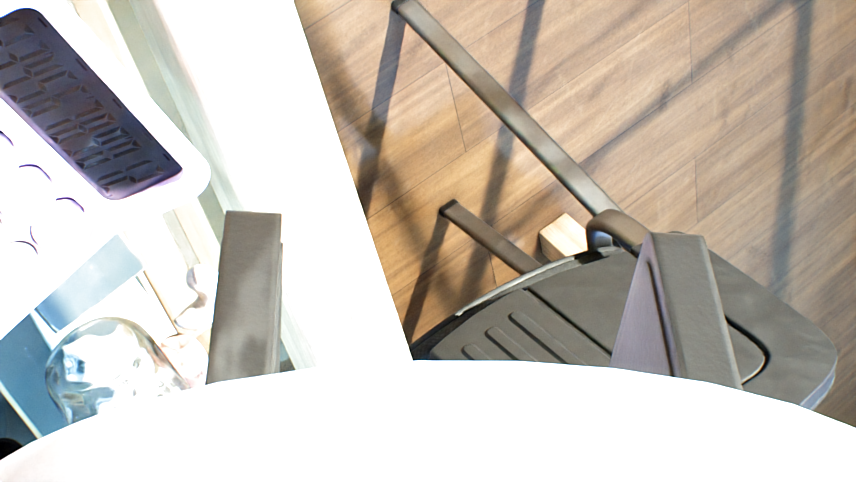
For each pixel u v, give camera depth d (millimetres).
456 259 2203
